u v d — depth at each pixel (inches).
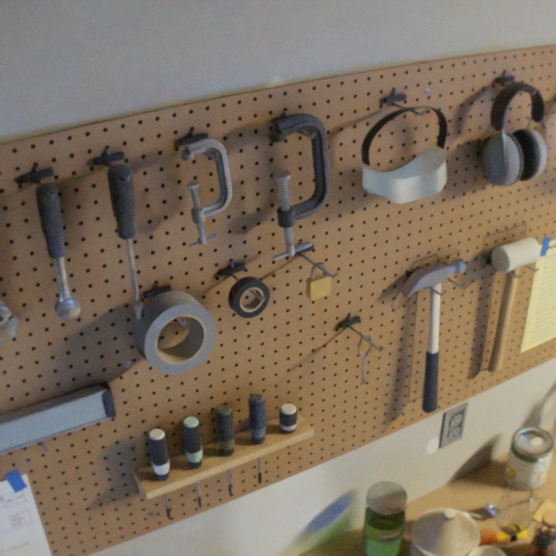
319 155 46.56
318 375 57.77
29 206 41.01
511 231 61.74
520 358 70.48
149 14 40.56
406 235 55.93
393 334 59.92
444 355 64.32
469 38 52.13
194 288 48.81
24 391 45.86
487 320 65.22
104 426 50.04
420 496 74.22
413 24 49.31
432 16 49.76
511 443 73.64
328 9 45.78
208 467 53.22
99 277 45.11
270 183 48.16
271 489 62.49
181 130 43.57
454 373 66.17
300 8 44.84
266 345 53.89
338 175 50.49
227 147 45.54
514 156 53.36
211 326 46.58
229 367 53.11
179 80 43.20
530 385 75.39
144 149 42.96
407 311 59.56
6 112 39.06
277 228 49.95
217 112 44.19
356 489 68.32
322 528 68.50
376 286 56.68
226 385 53.70
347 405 60.93
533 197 61.34
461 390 67.84
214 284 49.44
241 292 47.42
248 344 53.04
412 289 56.46
